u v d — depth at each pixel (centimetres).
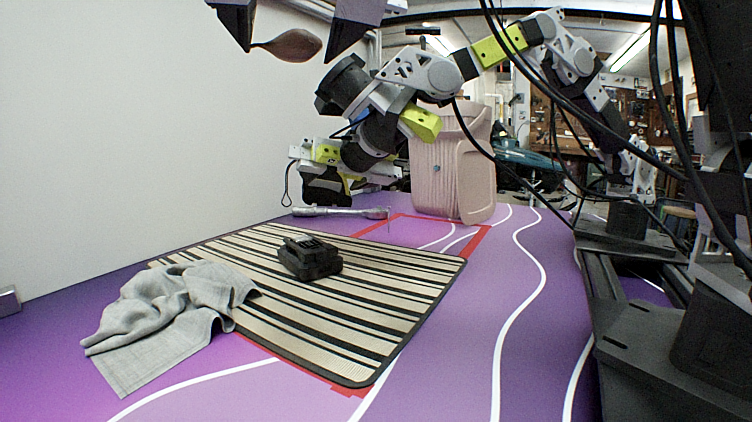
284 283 44.6
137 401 19.6
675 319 21.4
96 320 29.8
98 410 17.3
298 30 26.1
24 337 22.6
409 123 37.4
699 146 14.9
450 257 54.8
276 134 78.8
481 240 64.7
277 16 69.9
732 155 12.4
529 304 38.4
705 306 13.9
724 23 9.8
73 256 37.6
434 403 23.3
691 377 14.2
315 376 26.5
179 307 33.7
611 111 39.5
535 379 24.7
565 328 32.0
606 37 334.7
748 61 9.0
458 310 38.1
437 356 29.5
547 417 20.0
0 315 24.4
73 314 29.8
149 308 31.0
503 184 384.1
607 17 250.9
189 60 52.5
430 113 38.7
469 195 74.5
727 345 12.2
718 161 13.5
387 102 37.3
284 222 78.6
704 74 12.7
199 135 58.9
